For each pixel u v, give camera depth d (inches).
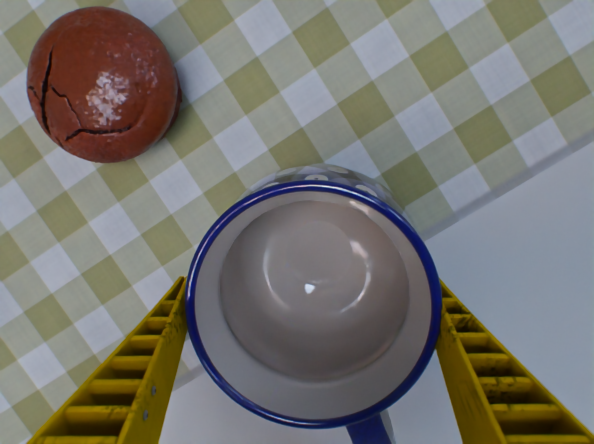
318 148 9.75
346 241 9.65
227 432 10.86
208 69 9.70
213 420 10.84
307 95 9.62
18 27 9.89
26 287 10.71
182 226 10.22
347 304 9.66
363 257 9.60
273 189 6.16
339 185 6.09
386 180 9.73
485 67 9.27
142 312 10.57
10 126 10.21
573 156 9.41
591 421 10.14
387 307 9.08
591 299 9.78
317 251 9.73
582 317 9.84
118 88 8.13
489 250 9.80
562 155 9.39
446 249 9.87
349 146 9.70
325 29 9.41
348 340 9.13
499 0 9.08
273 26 9.48
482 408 4.81
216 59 9.66
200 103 9.82
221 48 9.62
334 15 9.36
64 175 10.27
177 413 10.89
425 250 6.12
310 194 6.35
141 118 8.43
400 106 9.50
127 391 5.22
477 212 9.71
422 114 9.49
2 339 10.94
